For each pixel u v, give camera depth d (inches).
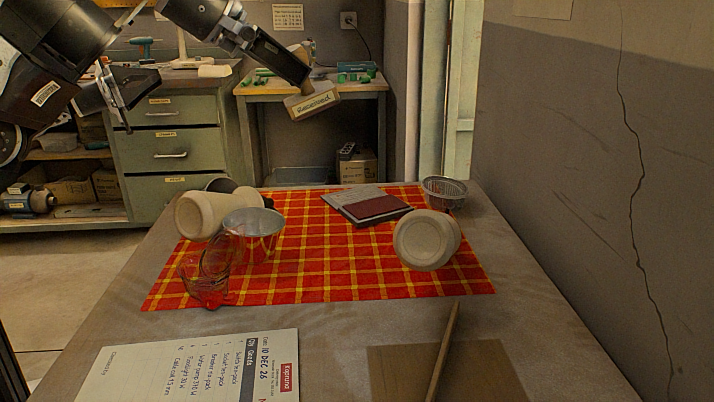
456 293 23.47
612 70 19.84
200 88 83.17
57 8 15.82
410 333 20.91
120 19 17.31
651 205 17.74
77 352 20.23
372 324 21.51
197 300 23.37
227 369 19.03
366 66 97.01
